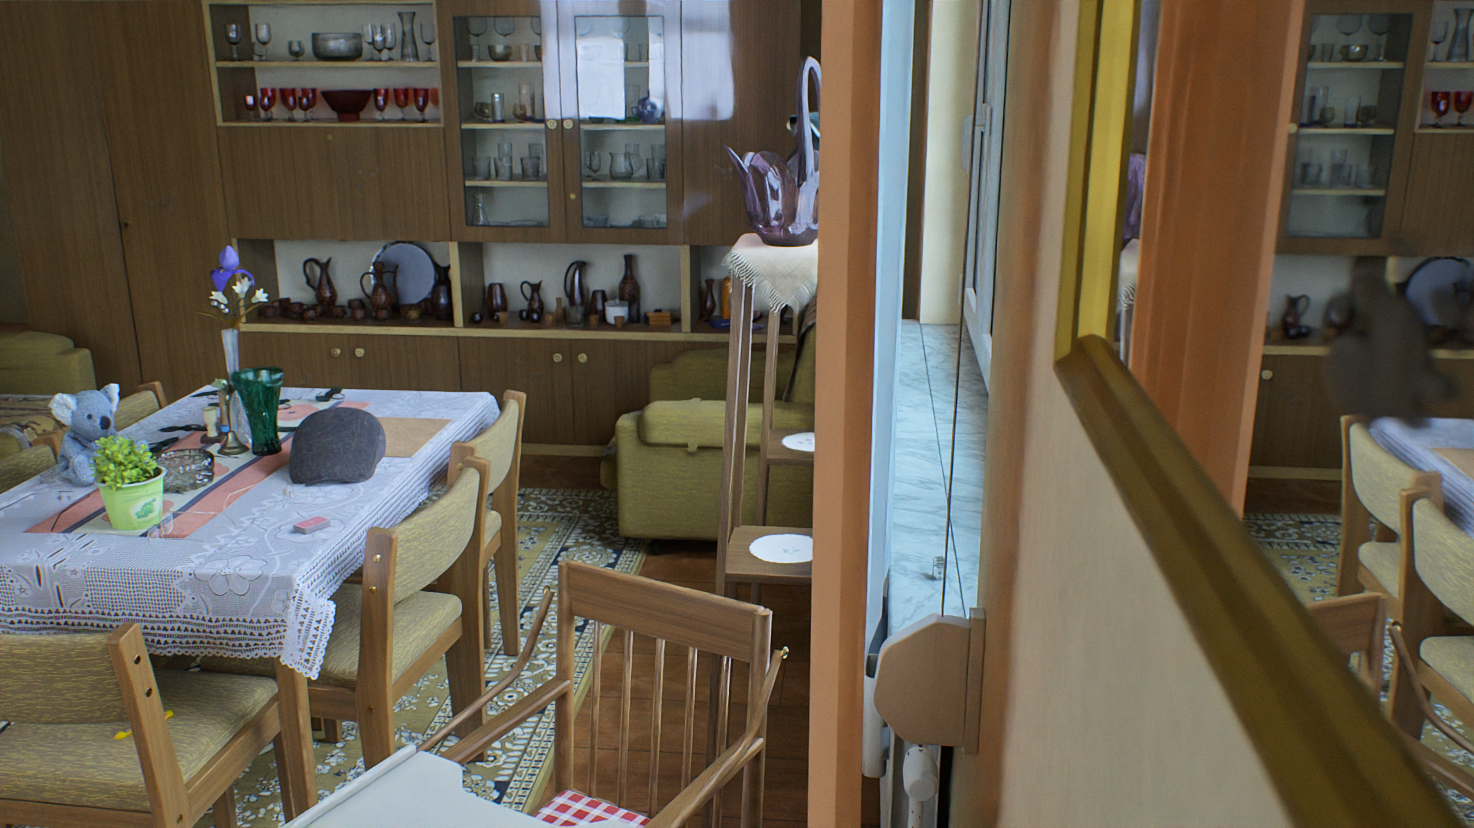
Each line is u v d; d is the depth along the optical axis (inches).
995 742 55.12
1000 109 111.56
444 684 134.26
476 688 117.49
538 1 186.87
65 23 195.03
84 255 205.78
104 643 79.26
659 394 187.54
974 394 116.77
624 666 72.96
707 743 108.15
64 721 81.55
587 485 193.85
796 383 164.70
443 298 206.08
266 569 90.85
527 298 211.16
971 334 128.21
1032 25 49.29
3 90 199.13
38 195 203.60
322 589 97.31
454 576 114.54
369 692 99.06
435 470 122.26
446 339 203.62
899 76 68.85
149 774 82.57
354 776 117.68
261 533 97.26
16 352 196.54
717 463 161.73
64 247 205.73
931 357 130.07
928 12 147.51
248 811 112.42
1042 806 40.88
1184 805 23.35
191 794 86.87
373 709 99.35
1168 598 25.00
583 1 186.22
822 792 47.70
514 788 115.77
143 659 80.76
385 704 99.05
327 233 200.51
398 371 206.05
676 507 163.99
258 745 95.45
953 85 137.58
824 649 45.97
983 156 130.61
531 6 187.18
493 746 122.59
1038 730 42.26
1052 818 38.76
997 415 58.16
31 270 207.49
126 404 130.72
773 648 142.49
